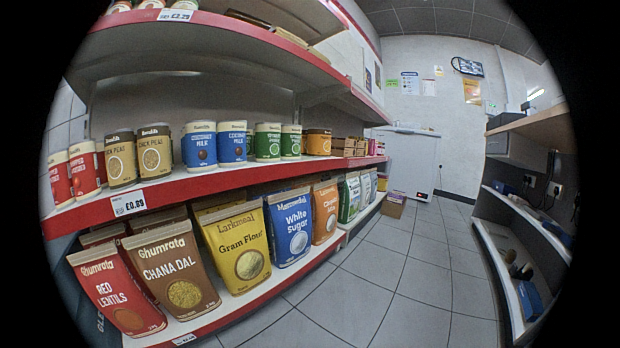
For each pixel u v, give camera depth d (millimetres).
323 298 496
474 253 574
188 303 216
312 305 464
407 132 1444
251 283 364
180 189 208
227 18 150
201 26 129
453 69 1109
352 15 964
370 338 313
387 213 1202
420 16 791
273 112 681
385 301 454
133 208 138
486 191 763
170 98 323
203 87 403
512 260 247
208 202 360
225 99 488
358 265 675
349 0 846
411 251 738
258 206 388
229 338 285
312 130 555
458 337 180
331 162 553
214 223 297
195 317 230
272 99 654
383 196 1285
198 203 337
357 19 1052
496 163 648
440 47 1078
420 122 1769
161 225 258
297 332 352
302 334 346
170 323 181
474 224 848
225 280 314
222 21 147
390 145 1643
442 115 1504
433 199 1639
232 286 320
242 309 314
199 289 243
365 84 1352
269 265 419
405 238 872
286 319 399
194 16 101
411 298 438
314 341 321
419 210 1308
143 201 153
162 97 297
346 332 349
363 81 1337
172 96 326
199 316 241
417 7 649
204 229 278
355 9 973
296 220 477
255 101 592
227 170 289
